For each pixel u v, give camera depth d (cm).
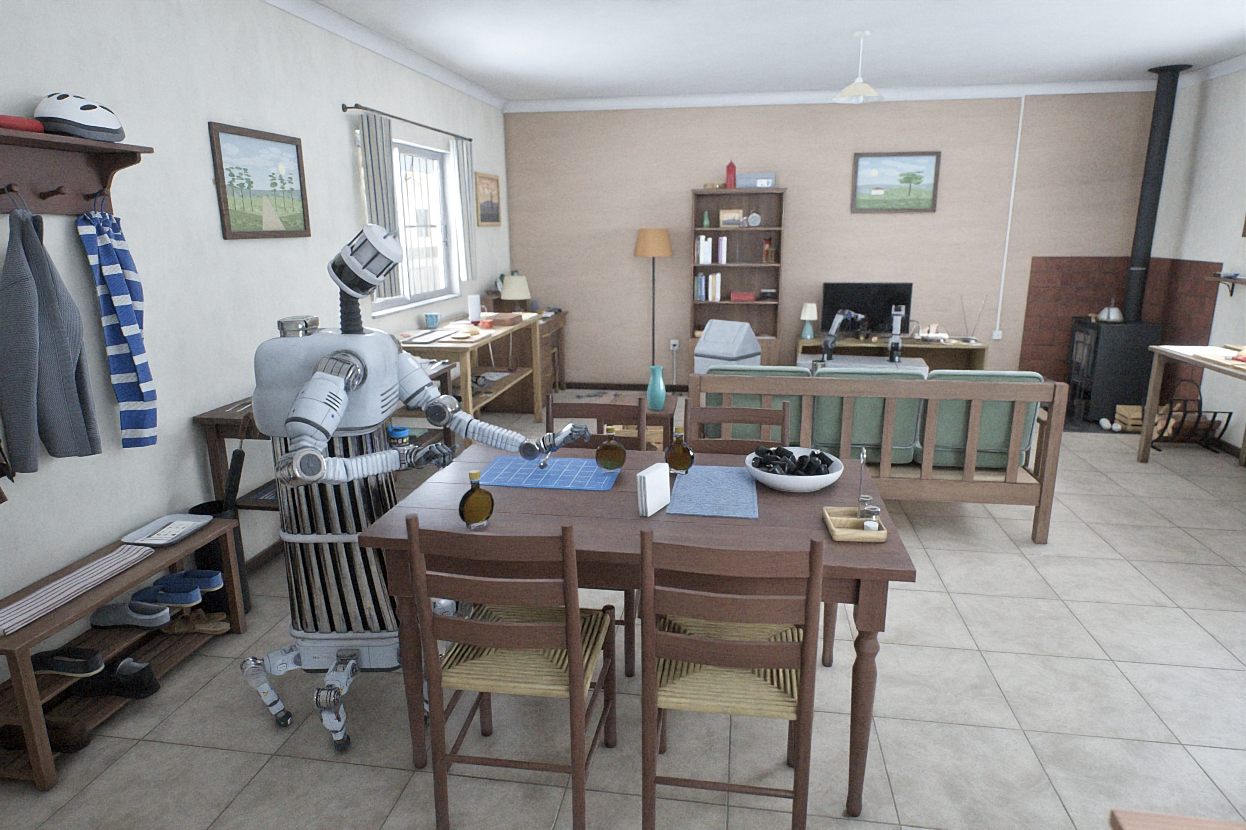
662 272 676.7
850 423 368.0
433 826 196.3
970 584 325.3
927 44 459.1
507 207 684.4
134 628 248.8
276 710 232.6
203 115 300.9
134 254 269.1
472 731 233.0
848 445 370.7
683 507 211.9
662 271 676.5
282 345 210.5
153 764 219.7
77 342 230.8
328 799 205.8
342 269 211.5
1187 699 246.2
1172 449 514.7
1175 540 368.5
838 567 176.5
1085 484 447.6
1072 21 408.5
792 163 637.6
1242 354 427.4
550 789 208.9
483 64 507.9
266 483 333.7
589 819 198.3
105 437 259.3
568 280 692.0
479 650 196.9
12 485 226.7
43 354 221.7
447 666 189.9
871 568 175.2
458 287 574.9
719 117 638.0
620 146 656.4
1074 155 602.9
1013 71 543.8
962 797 205.0
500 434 242.7
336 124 397.6
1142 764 216.9
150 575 241.2
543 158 669.2
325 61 385.5
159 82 278.0
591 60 497.7
